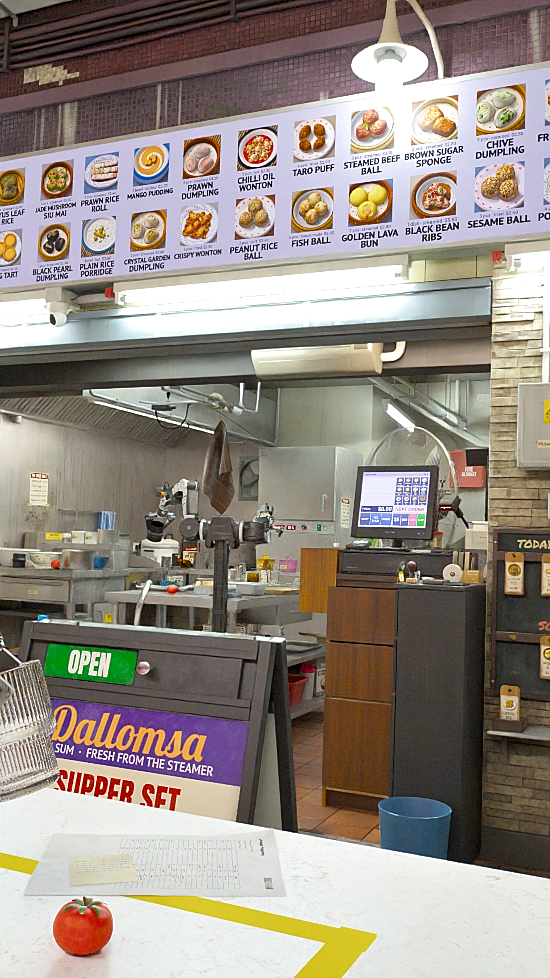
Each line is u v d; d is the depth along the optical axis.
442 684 3.061
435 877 1.099
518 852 3.221
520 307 3.352
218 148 3.776
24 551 5.937
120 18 4.156
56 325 4.083
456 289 3.517
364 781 3.786
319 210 3.571
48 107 4.332
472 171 3.333
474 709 3.202
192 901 1.002
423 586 3.106
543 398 3.166
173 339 3.976
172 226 3.842
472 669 3.163
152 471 8.695
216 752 1.626
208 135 3.800
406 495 4.048
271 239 3.648
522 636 3.232
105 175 4.001
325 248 3.550
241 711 1.623
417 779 3.074
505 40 3.455
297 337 3.876
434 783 3.050
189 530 4.293
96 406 7.370
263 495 7.653
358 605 3.847
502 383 3.365
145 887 1.035
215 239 3.753
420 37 3.595
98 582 5.853
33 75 4.383
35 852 1.138
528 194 3.244
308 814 3.755
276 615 4.937
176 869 1.095
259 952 0.884
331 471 7.420
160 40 4.097
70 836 1.201
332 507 7.396
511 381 3.351
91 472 7.781
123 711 1.724
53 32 4.312
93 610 6.655
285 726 1.709
